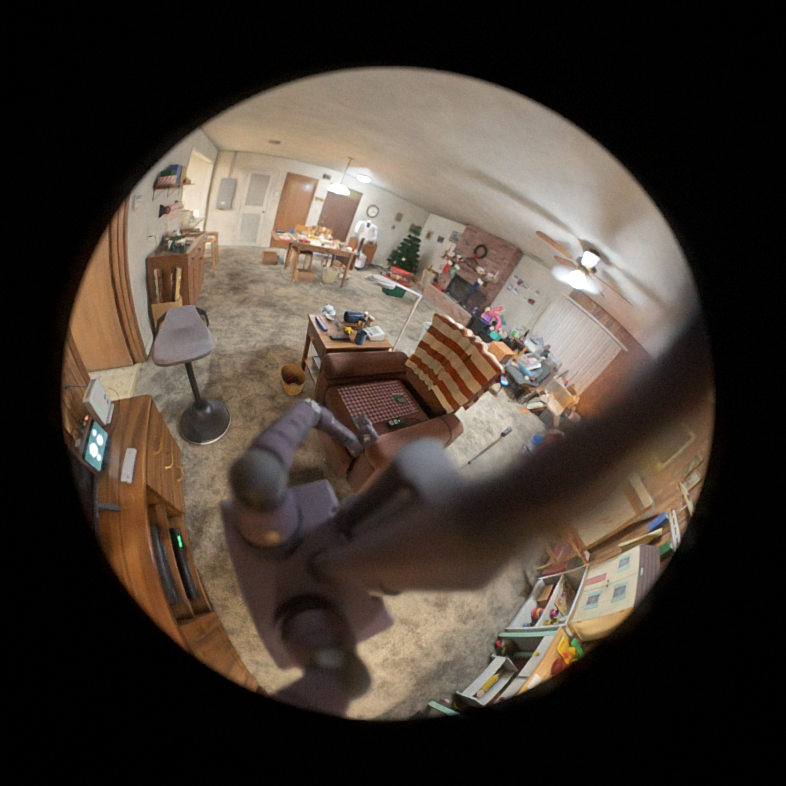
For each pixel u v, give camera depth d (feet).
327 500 1.793
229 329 6.792
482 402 9.991
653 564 1.474
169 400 4.125
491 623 3.251
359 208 16.264
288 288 10.679
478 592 0.604
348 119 3.368
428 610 3.321
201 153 4.134
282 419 1.693
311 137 5.306
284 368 6.103
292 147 7.051
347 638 0.803
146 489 1.713
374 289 15.447
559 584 3.456
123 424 1.810
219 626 1.591
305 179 12.023
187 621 1.030
